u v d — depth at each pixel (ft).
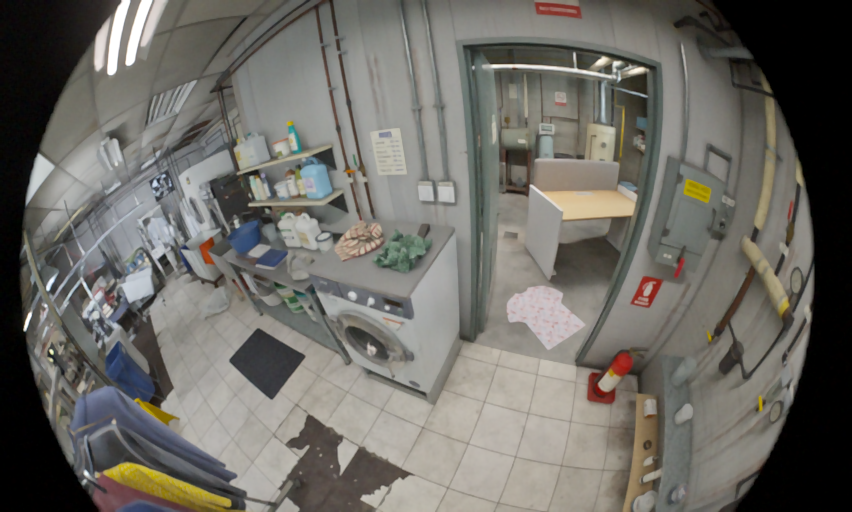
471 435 4.564
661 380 3.256
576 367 5.288
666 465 1.447
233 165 12.521
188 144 14.552
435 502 3.449
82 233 5.708
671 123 1.733
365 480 3.947
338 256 4.083
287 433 4.830
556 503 2.852
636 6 0.845
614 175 7.799
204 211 10.967
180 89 4.419
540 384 5.196
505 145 12.712
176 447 1.293
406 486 3.795
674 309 3.144
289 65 3.770
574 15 1.561
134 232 11.460
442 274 4.131
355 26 2.856
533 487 3.304
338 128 4.206
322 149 4.495
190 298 10.263
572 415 4.341
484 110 3.490
